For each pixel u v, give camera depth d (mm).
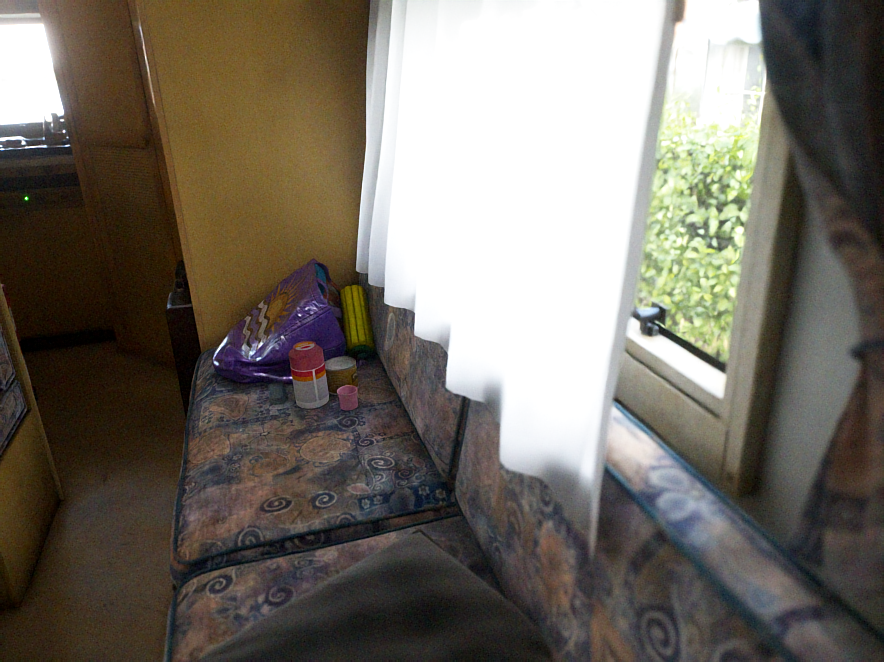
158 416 2606
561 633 806
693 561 621
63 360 3144
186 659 971
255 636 856
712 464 804
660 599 643
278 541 1217
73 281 3180
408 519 1281
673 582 636
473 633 831
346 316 1871
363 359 1836
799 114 532
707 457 812
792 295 685
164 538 1929
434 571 934
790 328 694
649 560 668
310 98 1917
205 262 1995
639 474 741
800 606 557
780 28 522
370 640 823
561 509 822
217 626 1013
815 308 659
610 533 726
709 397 806
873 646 517
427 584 907
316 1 1835
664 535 668
